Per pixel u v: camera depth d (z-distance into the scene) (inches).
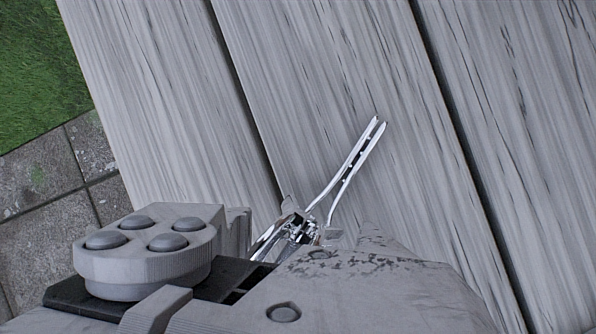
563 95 4.79
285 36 5.77
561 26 4.70
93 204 48.09
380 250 3.39
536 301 5.18
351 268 2.17
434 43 5.19
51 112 47.75
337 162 5.78
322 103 5.73
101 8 6.68
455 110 5.35
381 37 5.36
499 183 5.13
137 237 2.22
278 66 5.87
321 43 5.62
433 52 5.41
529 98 4.90
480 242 5.31
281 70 5.86
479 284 5.39
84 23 6.82
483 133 5.11
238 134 6.19
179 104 6.45
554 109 4.84
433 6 5.10
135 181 6.93
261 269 2.56
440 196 5.39
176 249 2.03
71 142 47.36
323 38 5.61
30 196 50.49
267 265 2.56
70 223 49.10
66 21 6.94
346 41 5.51
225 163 6.33
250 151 6.17
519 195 5.08
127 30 6.58
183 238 2.11
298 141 5.92
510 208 5.13
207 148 6.40
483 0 4.92
